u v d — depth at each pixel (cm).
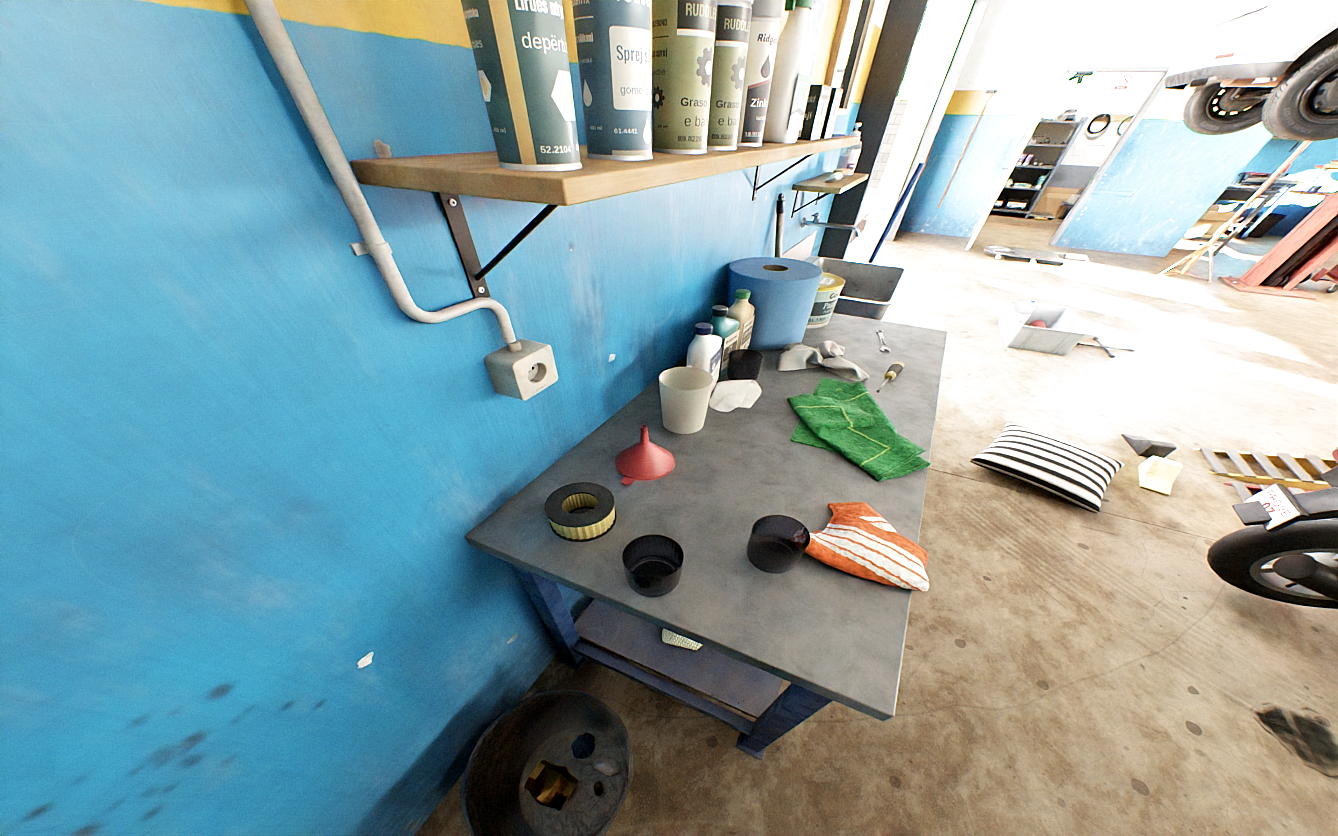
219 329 35.7
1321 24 226.1
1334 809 106.9
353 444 49.7
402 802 89.5
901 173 528.5
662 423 100.4
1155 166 498.8
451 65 43.0
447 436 61.4
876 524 74.9
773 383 116.4
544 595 91.5
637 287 90.0
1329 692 129.0
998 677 130.5
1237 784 110.5
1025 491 196.1
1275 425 243.9
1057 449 201.9
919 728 119.1
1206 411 254.3
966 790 108.3
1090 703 125.2
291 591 50.2
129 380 32.4
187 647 43.0
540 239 62.0
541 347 64.0
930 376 121.4
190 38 28.7
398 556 62.3
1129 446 225.1
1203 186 494.7
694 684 111.8
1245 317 380.8
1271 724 121.7
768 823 102.5
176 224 31.4
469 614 83.7
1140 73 614.8
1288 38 234.7
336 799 71.3
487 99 32.7
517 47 29.7
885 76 182.5
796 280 115.8
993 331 343.6
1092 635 141.8
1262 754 115.9
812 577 67.8
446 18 41.1
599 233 72.7
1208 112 345.4
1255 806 107.0
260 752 55.1
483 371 62.4
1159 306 399.0
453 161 39.8
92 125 26.8
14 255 26.3
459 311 52.3
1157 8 426.8
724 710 108.3
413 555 64.7
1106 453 219.9
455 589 76.8
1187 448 224.8
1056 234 578.4
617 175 36.8
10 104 24.3
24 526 30.8
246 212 34.4
